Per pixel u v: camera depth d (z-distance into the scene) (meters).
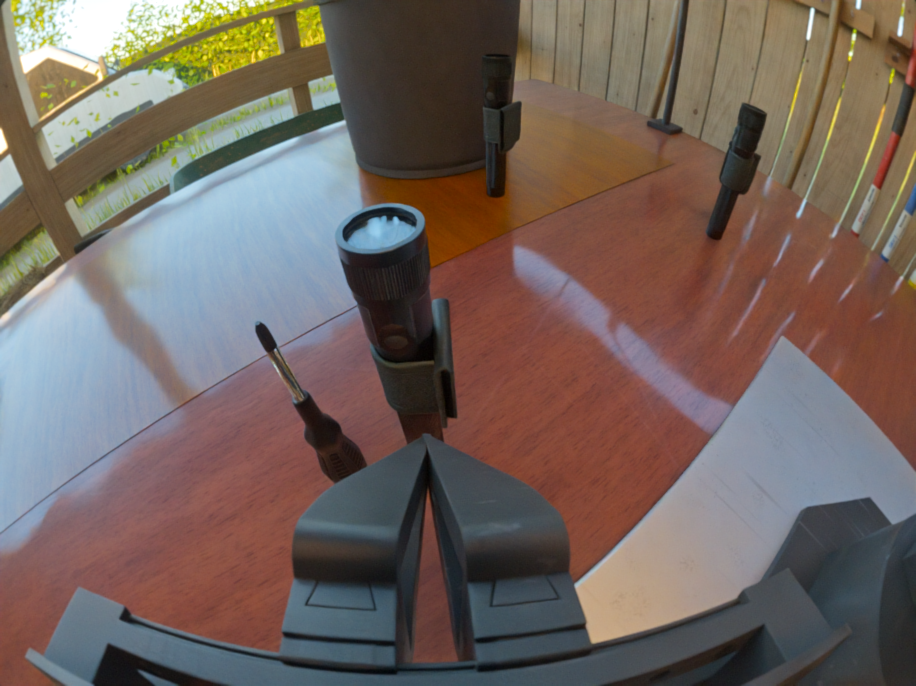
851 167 0.713
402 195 0.503
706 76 0.977
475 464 0.104
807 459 0.227
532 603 0.059
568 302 0.366
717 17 0.796
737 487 0.224
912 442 0.226
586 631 0.054
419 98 0.431
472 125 0.480
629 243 0.425
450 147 0.495
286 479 0.263
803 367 0.283
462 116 0.463
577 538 0.232
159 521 0.234
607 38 1.181
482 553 0.065
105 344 0.357
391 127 0.468
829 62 0.542
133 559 0.210
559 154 0.581
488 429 0.286
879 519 0.171
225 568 0.217
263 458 0.273
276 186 0.556
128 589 0.193
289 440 0.283
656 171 0.555
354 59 0.400
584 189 0.504
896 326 0.332
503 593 0.062
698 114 1.094
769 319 0.346
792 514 0.203
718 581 0.185
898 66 0.367
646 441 0.272
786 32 0.640
